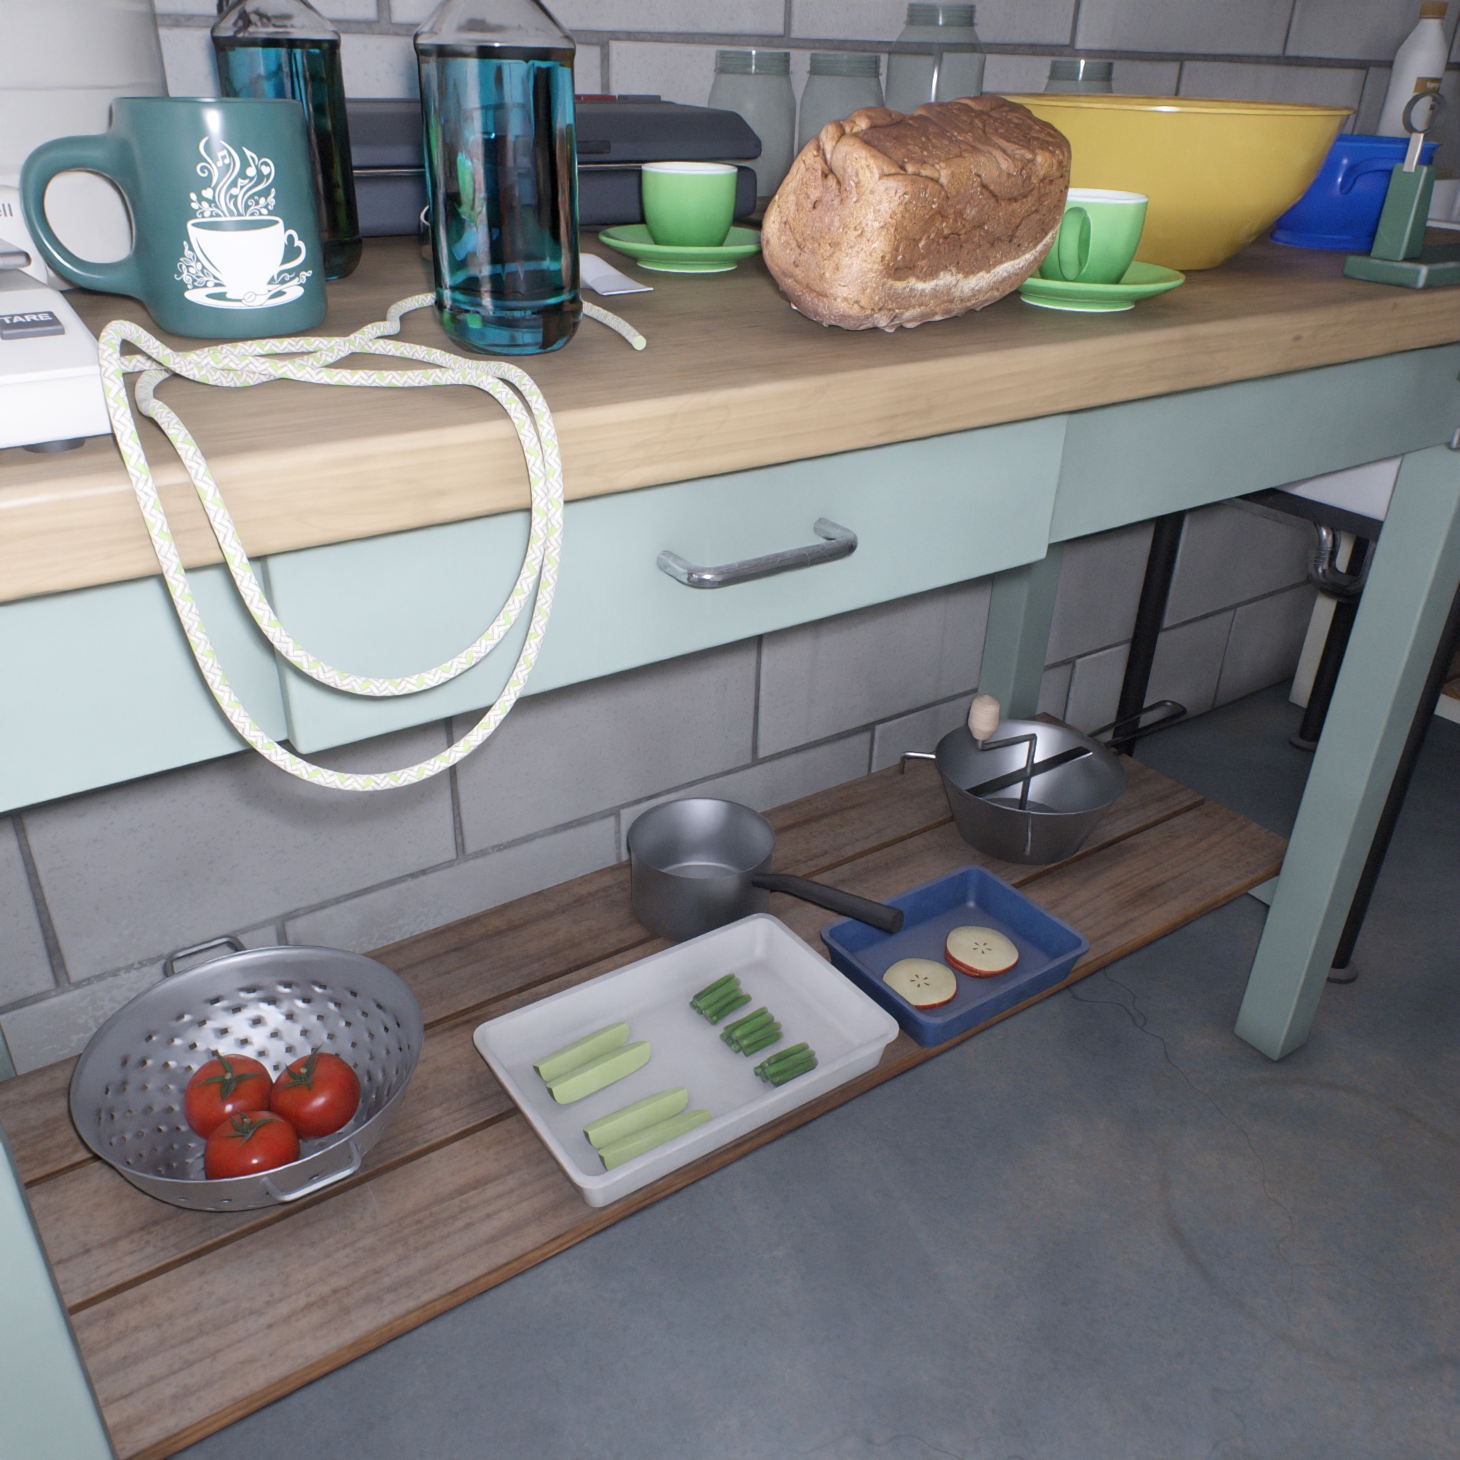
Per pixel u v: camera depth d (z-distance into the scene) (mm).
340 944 1351
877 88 1294
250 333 593
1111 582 1888
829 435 581
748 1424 1046
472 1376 1077
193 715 540
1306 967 1377
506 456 491
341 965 1044
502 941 1219
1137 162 804
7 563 405
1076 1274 1185
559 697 1383
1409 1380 1098
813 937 1238
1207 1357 1112
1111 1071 1424
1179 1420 1060
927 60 1315
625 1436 1034
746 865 1315
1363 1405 1077
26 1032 1186
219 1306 861
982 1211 1246
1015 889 1242
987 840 1348
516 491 500
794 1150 1308
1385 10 1704
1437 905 1725
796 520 666
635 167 976
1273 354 756
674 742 1509
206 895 1235
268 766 1216
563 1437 1032
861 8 1244
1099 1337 1127
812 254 618
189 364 486
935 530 731
